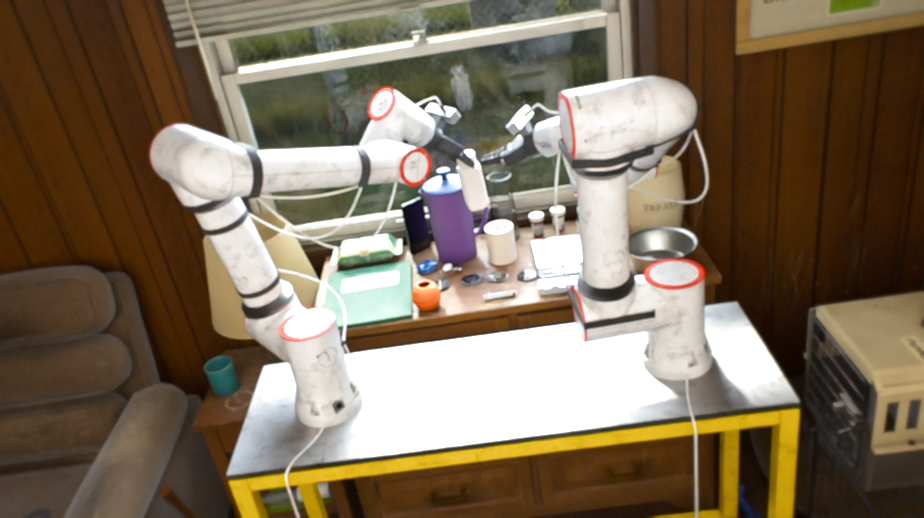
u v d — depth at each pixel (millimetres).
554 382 1657
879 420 1479
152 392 2307
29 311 2214
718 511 2128
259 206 2400
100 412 2312
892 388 1453
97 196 2322
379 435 1592
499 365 1738
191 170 1381
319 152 1493
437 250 2260
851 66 2206
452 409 1629
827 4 2114
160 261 2433
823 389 1804
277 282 1648
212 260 2121
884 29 2142
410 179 1620
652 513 2425
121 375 2308
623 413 1541
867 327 1582
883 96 2251
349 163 1522
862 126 2293
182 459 2294
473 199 1946
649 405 1550
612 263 1468
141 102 2195
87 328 2249
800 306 2587
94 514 1894
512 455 1549
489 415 1595
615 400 1578
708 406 1522
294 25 2064
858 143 2322
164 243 2403
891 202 2414
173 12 2052
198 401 2487
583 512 2468
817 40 2150
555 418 1557
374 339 2055
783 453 1557
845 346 1560
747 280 2533
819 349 1761
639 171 1642
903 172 2367
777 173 2355
